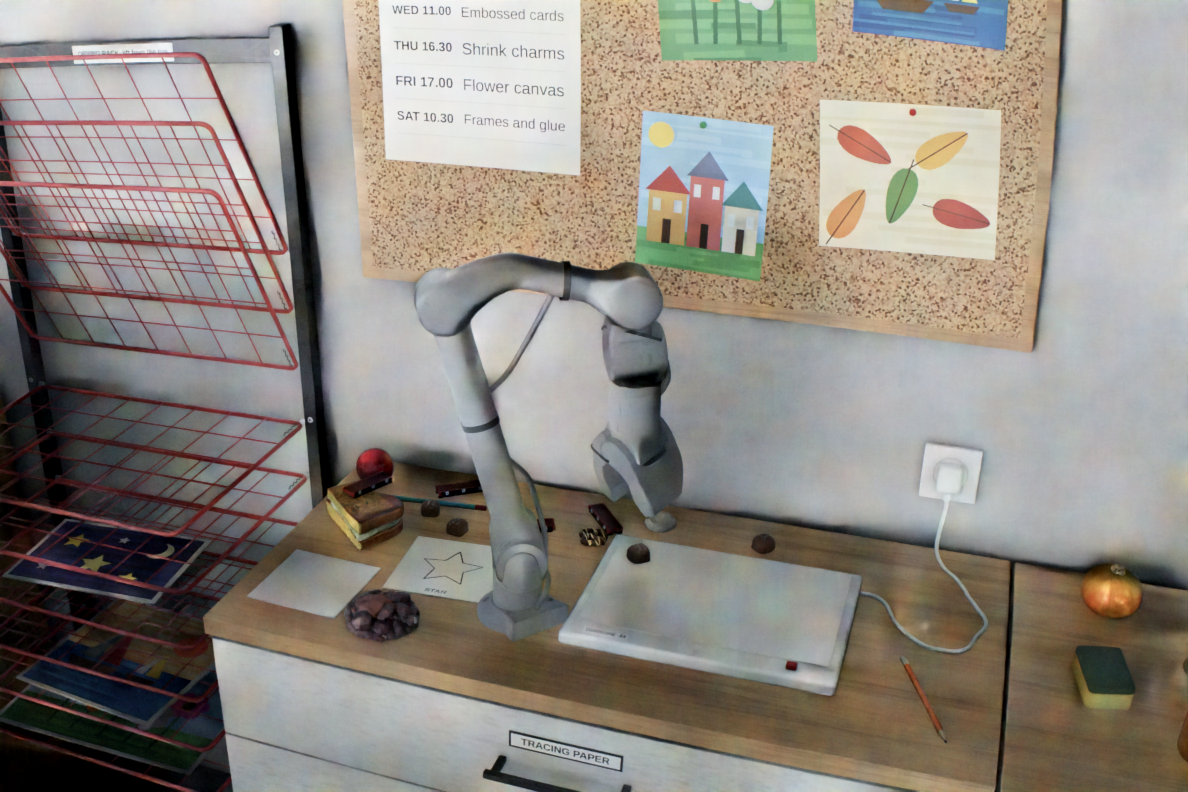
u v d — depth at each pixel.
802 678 1.493
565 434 1.995
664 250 1.765
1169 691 1.377
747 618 1.616
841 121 1.562
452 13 1.766
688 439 1.894
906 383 1.685
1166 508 1.547
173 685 2.224
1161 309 1.450
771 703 1.488
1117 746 1.311
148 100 2.107
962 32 1.430
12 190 2.309
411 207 1.935
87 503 2.591
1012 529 1.685
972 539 1.723
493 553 1.662
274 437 2.284
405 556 1.880
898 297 1.621
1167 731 1.314
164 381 2.353
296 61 1.944
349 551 1.913
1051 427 1.597
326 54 1.915
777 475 1.844
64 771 2.914
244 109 2.026
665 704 1.513
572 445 1.998
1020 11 1.380
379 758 1.743
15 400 2.400
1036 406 1.597
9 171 2.172
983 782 1.305
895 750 1.378
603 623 1.645
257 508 2.374
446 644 1.676
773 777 1.441
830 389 1.747
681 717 1.487
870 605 1.641
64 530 2.342
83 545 2.286
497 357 1.997
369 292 2.061
